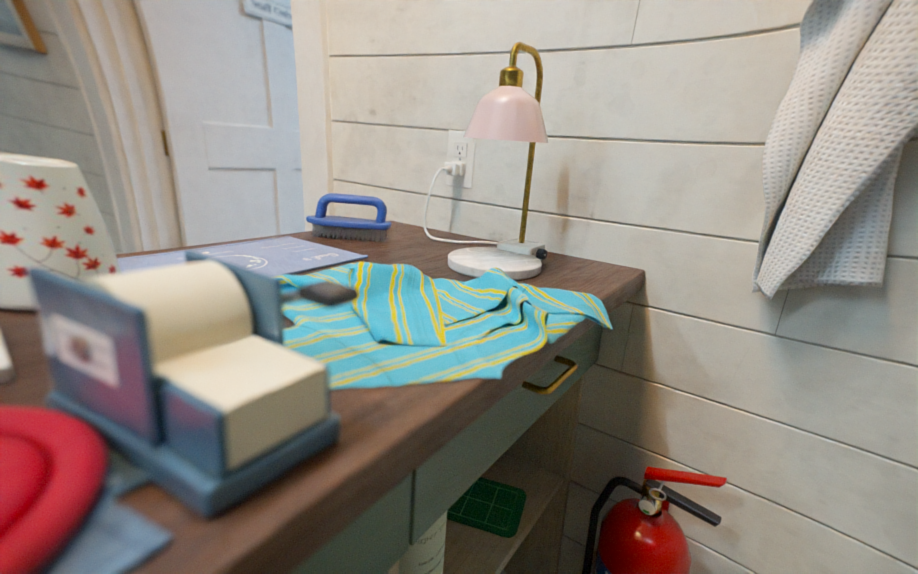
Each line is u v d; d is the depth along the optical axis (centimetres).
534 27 89.9
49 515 24.9
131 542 25.3
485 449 60.7
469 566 83.1
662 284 86.9
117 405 30.2
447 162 102.3
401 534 48.3
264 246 83.2
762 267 73.8
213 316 32.5
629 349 92.8
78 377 32.1
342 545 40.9
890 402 74.7
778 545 86.9
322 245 87.1
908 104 61.2
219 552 25.1
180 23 184.9
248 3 200.7
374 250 87.7
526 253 84.9
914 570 79.3
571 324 58.4
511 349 49.8
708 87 77.1
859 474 78.6
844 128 63.5
